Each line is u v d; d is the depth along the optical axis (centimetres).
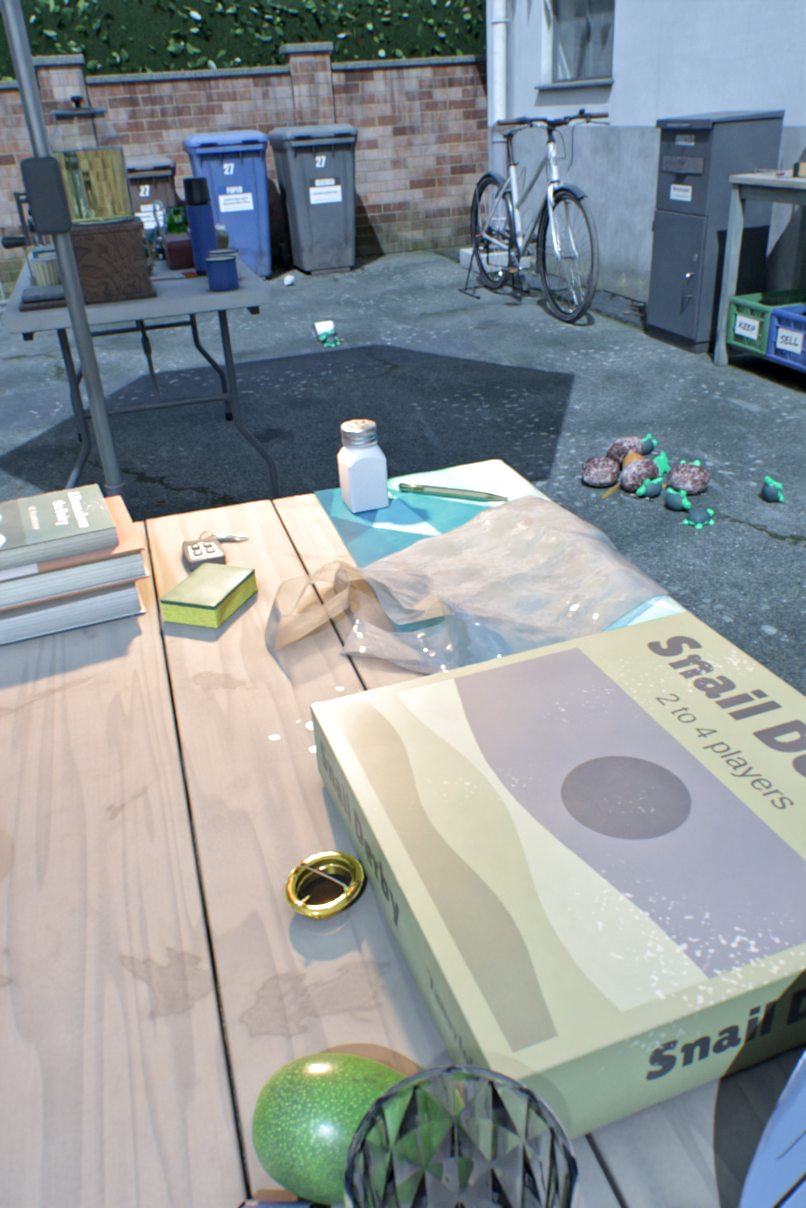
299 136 673.8
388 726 58.9
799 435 339.0
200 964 51.0
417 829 50.4
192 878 56.8
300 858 57.7
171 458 358.0
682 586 242.2
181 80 713.7
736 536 266.8
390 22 782.9
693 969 41.4
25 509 89.3
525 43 645.6
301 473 334.6
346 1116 37.1
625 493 300.2
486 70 773.9
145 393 445.8
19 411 430.6
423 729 58.4
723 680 61.2
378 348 500.0
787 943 42.3
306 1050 45.9
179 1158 41.5
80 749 69.2
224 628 84.2
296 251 739.7
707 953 42.1
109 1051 46.5
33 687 77.3
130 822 61.7
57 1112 43.8
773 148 413.2
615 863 47.3
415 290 648.4
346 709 60.8
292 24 761.3
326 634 82.1
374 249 812.1
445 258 772.1
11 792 65.2
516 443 349.7
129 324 600.5
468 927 44.2
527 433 359.3
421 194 803.0
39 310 239.9
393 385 432.3
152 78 705.5
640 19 511.8
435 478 113.3
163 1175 40.9
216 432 384.1
